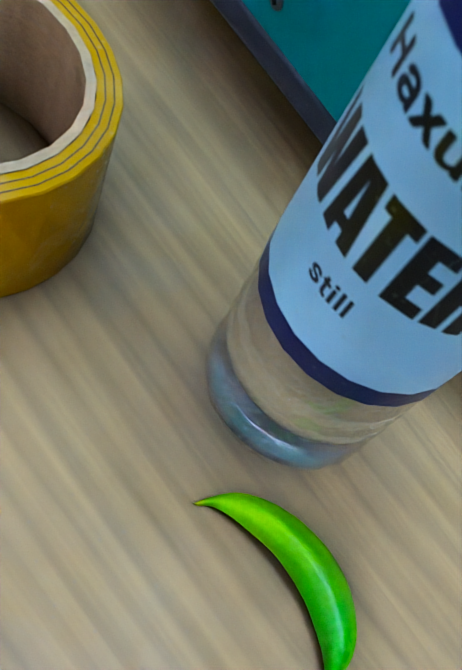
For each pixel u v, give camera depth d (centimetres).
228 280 26.3
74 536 21.1
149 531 22.0
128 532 21.7
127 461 22.5
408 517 26.0
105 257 24.6
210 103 28.9
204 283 25.8
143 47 28.5
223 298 26.0
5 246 20.2
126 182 26.0
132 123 27.0
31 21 21.7
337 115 28.0
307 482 24.8
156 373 23.9
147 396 23.5
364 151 14.2
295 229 17.0
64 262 23.4
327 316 17.1
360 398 19.1
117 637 20.6
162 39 29.1
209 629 21.7
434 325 15.9
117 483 22.1
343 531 24.7
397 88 13.0
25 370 22.1
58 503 21.2
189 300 25.4
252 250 27.2
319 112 28.6
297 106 29.2
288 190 29.0
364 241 15.0
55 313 23.1
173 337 24.6
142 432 23.0
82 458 21.9
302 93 28.7
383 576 24.8
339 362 18.0
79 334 23.2
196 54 29.5
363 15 25.0
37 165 19.2
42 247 21.4
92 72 20.9
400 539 25.6
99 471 22.0
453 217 13.3
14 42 22.7
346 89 27.1
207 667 21.3
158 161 26.9
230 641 21.9
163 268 25.4
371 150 14.0
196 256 26.1
